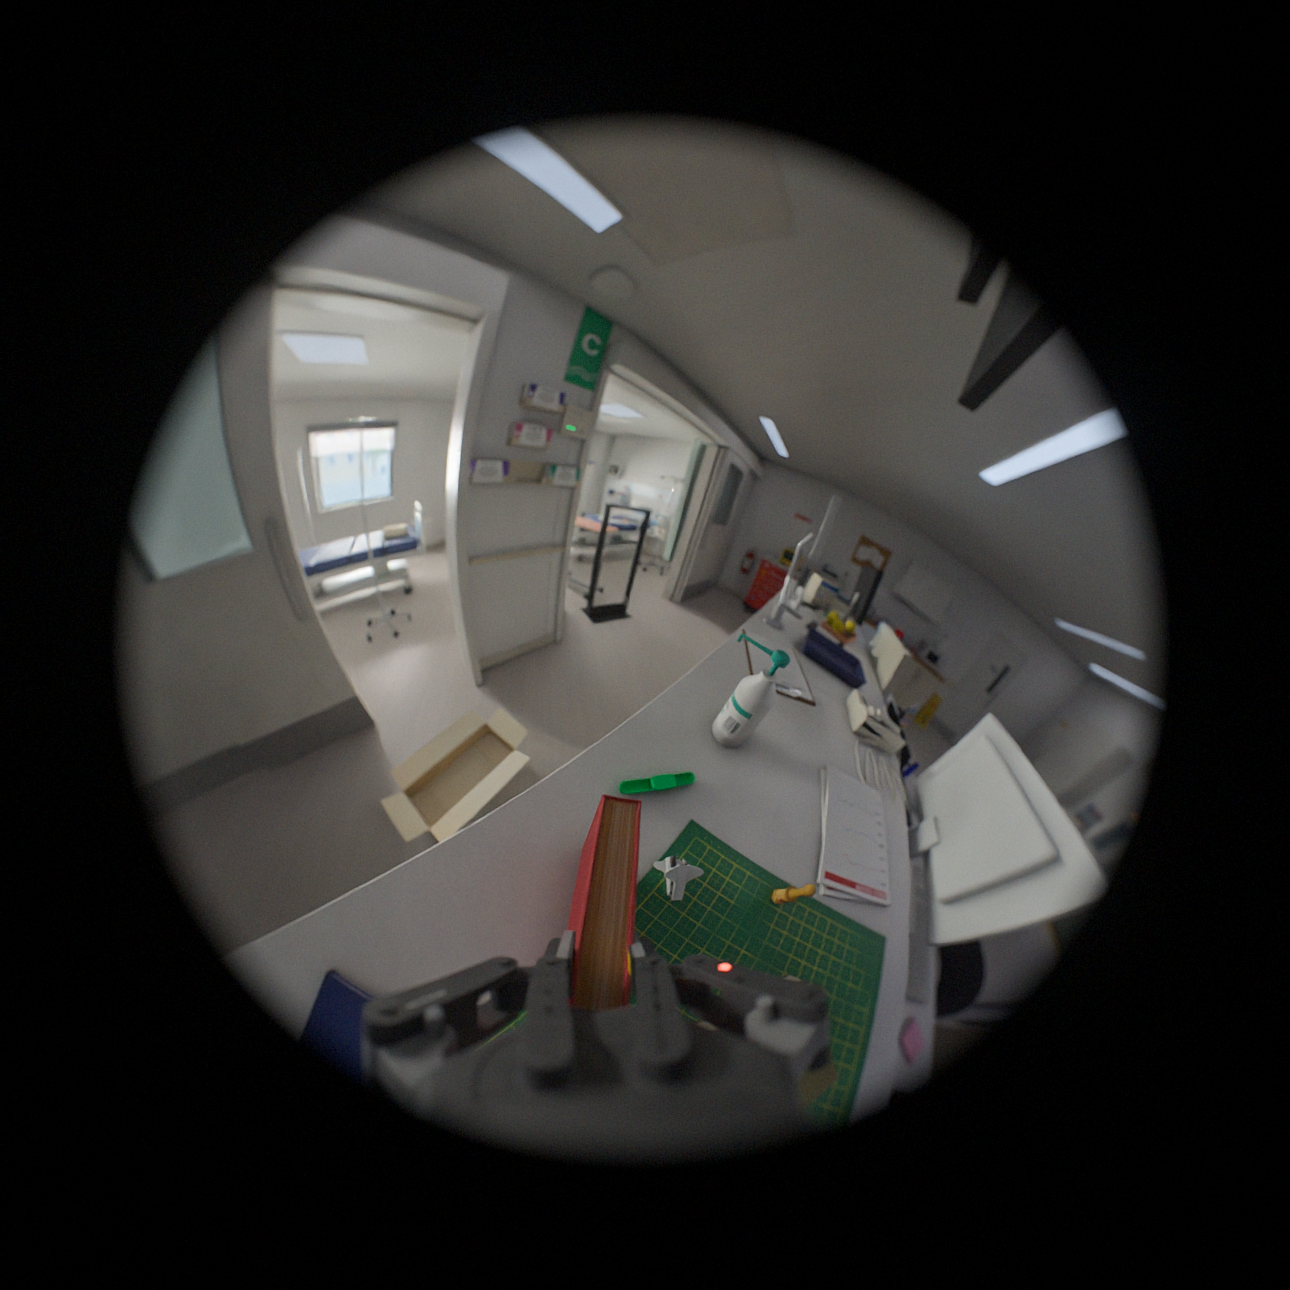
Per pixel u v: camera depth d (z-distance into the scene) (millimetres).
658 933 169
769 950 144
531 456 1166
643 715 467
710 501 2760
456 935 111
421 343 717
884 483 1687
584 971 52
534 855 224
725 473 2603
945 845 190
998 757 175
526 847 230
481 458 960
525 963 113
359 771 770
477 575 1348
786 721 533
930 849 220
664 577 4372
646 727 445
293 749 541
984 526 858
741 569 4232
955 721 2170
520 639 1907
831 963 110
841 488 2749
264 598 335
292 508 1190
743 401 1608
